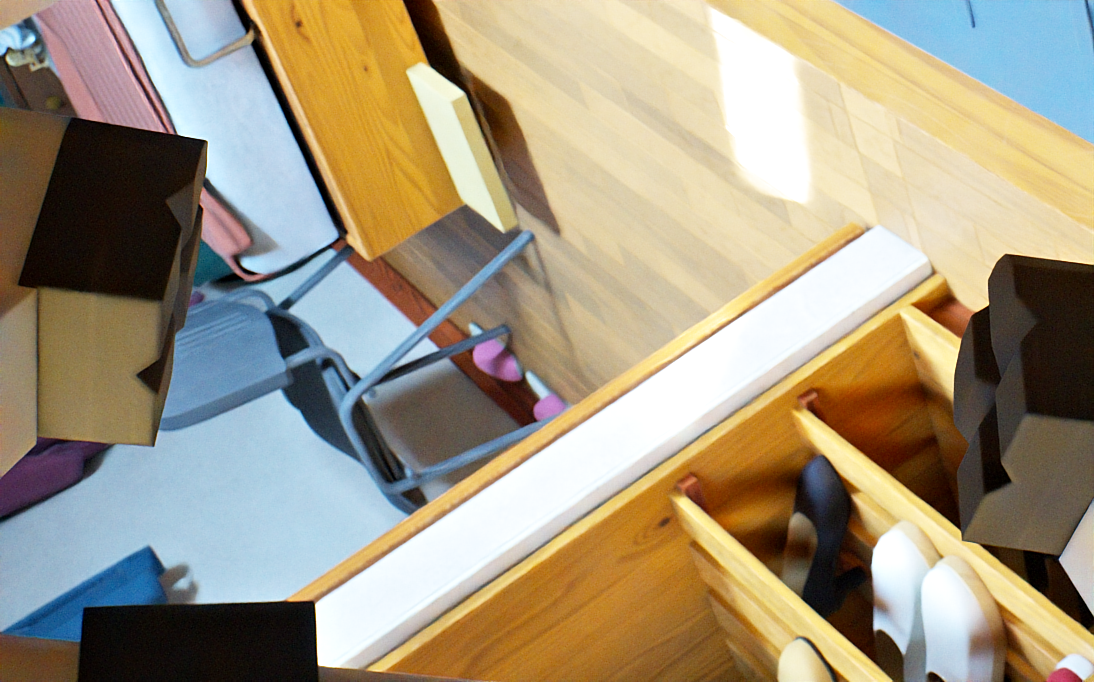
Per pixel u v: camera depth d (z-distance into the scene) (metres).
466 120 4.116
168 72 4.028
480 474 2.831
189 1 4.001
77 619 4.736
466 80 4.341
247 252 4.257
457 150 4.210
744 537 2.904
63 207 0.156
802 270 3.033
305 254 4.323
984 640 2.629
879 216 3.049
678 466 2.790
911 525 2.712
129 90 4.212
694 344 2.957
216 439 5.363
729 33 3.146
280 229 4.271
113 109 4.509
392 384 5.393
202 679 0.125
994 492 0.173
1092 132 0.533
